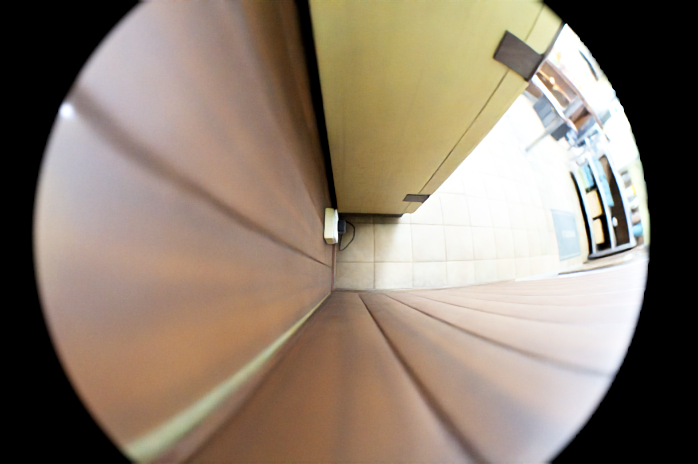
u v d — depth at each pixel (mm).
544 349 64
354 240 893
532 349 74
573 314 82
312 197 331
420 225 899
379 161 436
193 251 62
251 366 106
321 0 85
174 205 50
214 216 76
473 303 332
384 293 717
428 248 871
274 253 158
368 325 243
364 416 60
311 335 192
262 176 127
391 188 578
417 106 252
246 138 97
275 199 157
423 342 161
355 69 195
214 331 69
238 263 99
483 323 183
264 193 133
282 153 165
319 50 163
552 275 765
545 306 159
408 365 116
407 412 59
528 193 926
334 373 107
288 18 96
